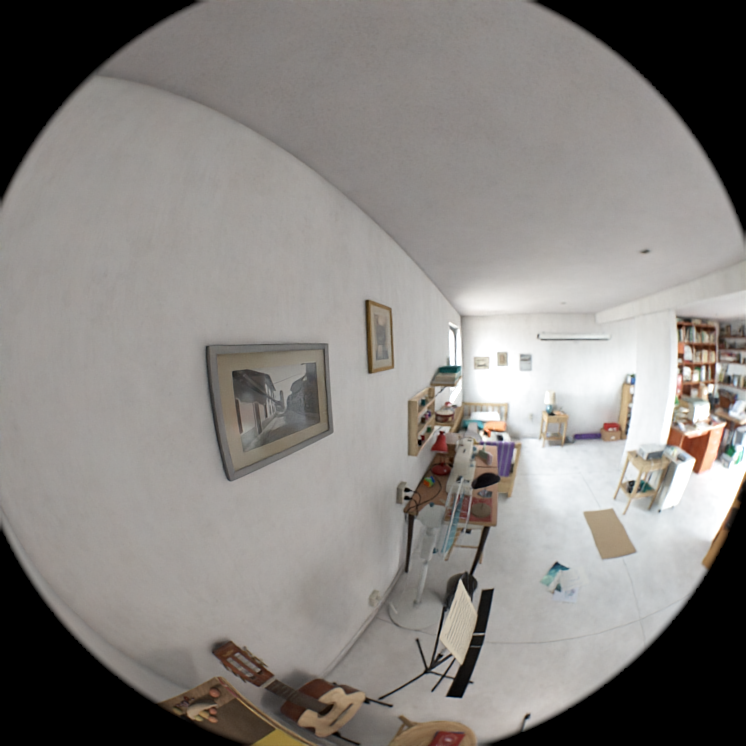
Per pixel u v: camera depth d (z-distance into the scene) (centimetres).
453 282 191.5
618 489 119.3
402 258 123.9
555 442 306.5
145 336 24.1
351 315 76.3
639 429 136.0
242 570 32.9
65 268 9.6
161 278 25.5
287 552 45.7
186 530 25.4
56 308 9.5
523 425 357.3
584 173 33.4
